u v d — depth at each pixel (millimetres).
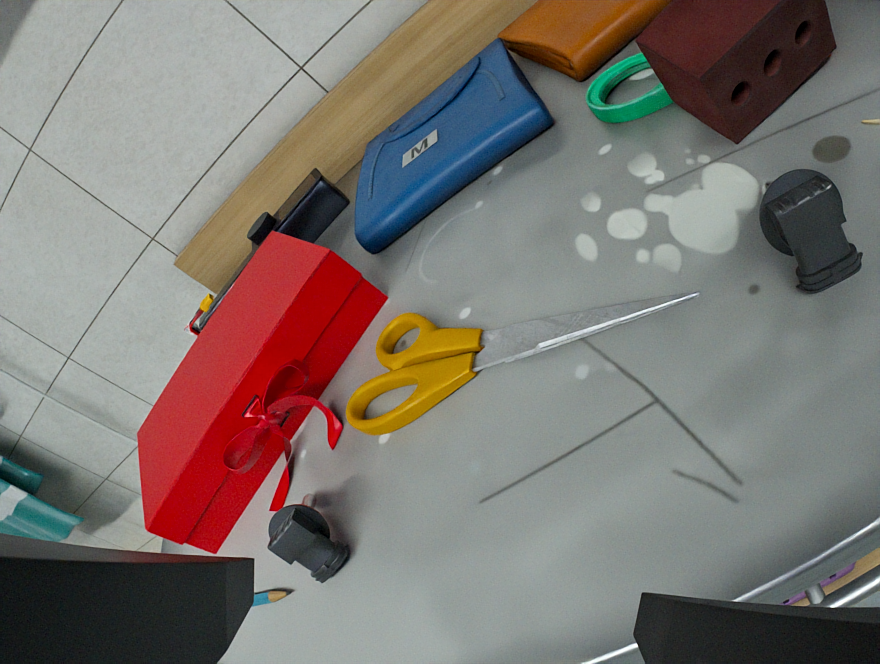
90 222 596
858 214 162
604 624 153
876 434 125
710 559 143
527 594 178
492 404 244
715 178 221
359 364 342
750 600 129
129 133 533
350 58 524
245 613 91
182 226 625
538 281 269
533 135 342
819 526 125
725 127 215
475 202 355
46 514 864
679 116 261
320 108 536
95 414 826
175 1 449
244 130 558
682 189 233
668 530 157
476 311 290
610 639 149
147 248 636
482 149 347
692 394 178
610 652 146
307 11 483
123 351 743
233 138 562
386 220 385
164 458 345
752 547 136
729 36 183
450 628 190
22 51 439
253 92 531
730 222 203
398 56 510
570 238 269
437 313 314
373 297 357
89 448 885
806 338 157
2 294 637
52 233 594
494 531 204
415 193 372
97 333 713
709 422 168
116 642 53
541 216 297
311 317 334
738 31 180
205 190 599
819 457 135
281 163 571
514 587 183
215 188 599
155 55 482
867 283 149
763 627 59
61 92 482
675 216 227
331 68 528
